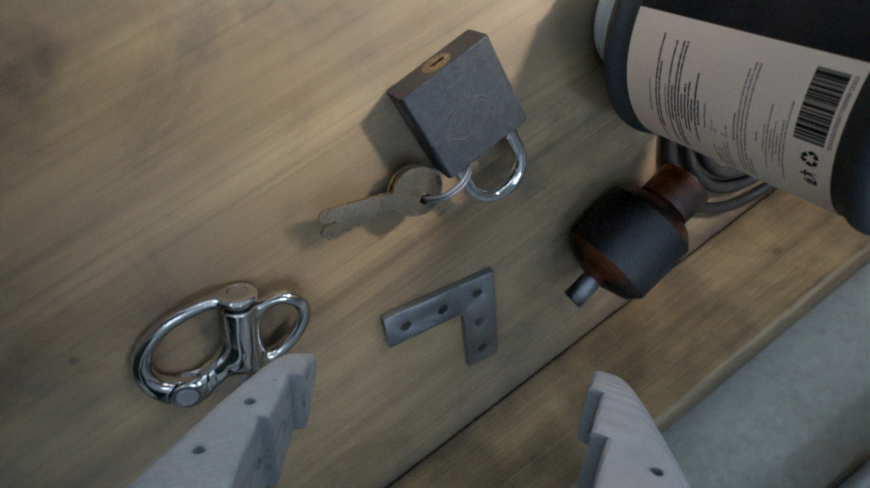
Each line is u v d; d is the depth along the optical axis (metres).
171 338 0.219
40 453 0.216
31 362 0.197
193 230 0.202
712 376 0.316
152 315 0.210
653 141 0.301
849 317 0.329
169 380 0.221
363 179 0.226
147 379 0.214
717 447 0.306
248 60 0.183
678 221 0.272
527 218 0.283
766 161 0.179
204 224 0.203
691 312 0.345
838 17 0.150
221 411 0.079
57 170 0.172
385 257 0.251
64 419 0.214
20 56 0.154
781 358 0.326
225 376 0.225
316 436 0.286
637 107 0.218
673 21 0.188
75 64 0.161
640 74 0.205
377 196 0.217
